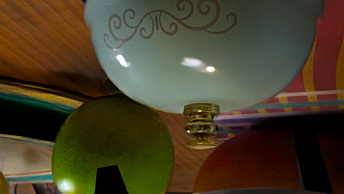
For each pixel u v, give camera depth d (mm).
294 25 166
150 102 185
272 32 162
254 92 174
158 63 166
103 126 299
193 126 179
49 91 353
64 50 295
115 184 133
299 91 344
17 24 263
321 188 116
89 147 296
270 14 161
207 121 179
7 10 249
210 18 158
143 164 296
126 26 167
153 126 306
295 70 176
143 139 299
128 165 294
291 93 349
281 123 423
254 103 183
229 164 396
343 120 410
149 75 170
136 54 168
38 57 306
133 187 295
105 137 296
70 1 239
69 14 251
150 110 314
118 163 293
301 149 125
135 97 186
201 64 163
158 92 175
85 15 186
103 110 305
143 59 168
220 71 164
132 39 167
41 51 297
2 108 385
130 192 296
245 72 166
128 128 299
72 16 253
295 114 397
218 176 398
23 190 897
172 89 172
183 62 164
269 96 181
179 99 177
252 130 420
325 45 272
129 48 169
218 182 396
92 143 296
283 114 397
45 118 410
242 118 411
